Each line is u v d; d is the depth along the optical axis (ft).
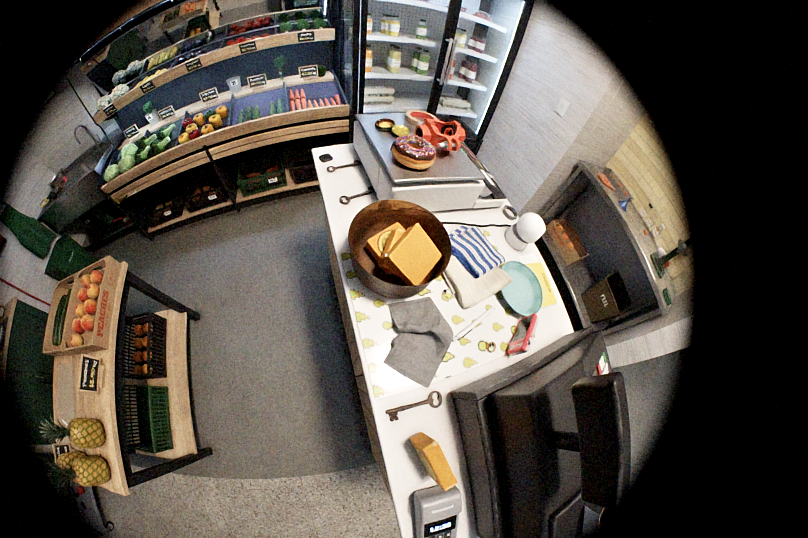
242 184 5.501
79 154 3.395
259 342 4.373
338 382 4.059
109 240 5.763
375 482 3.245
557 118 2.534
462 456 1.071
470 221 1.790
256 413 3.800
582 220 4.282
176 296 4.799
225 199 5.424
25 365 1.687
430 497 0.877
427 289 1.524
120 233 5.847
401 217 1.572
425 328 1.309
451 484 0.806
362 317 1.454
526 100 3.043
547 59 1.896
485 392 0.948
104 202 4.755
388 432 1.171
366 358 1.348
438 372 1.297
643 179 1.874
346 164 2.047
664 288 1.516
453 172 1.458
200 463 3.278
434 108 4.118
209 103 3.874
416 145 1.434
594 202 3.675
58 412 1.390
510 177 4.600
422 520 0.795
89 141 3.312
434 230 1.451
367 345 1.381
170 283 4.949
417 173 1.436
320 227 5.486
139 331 3.612
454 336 1.386
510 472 0.693
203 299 4.761
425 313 1.433
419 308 1.462
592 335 0.918
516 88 3.109
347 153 2.170
